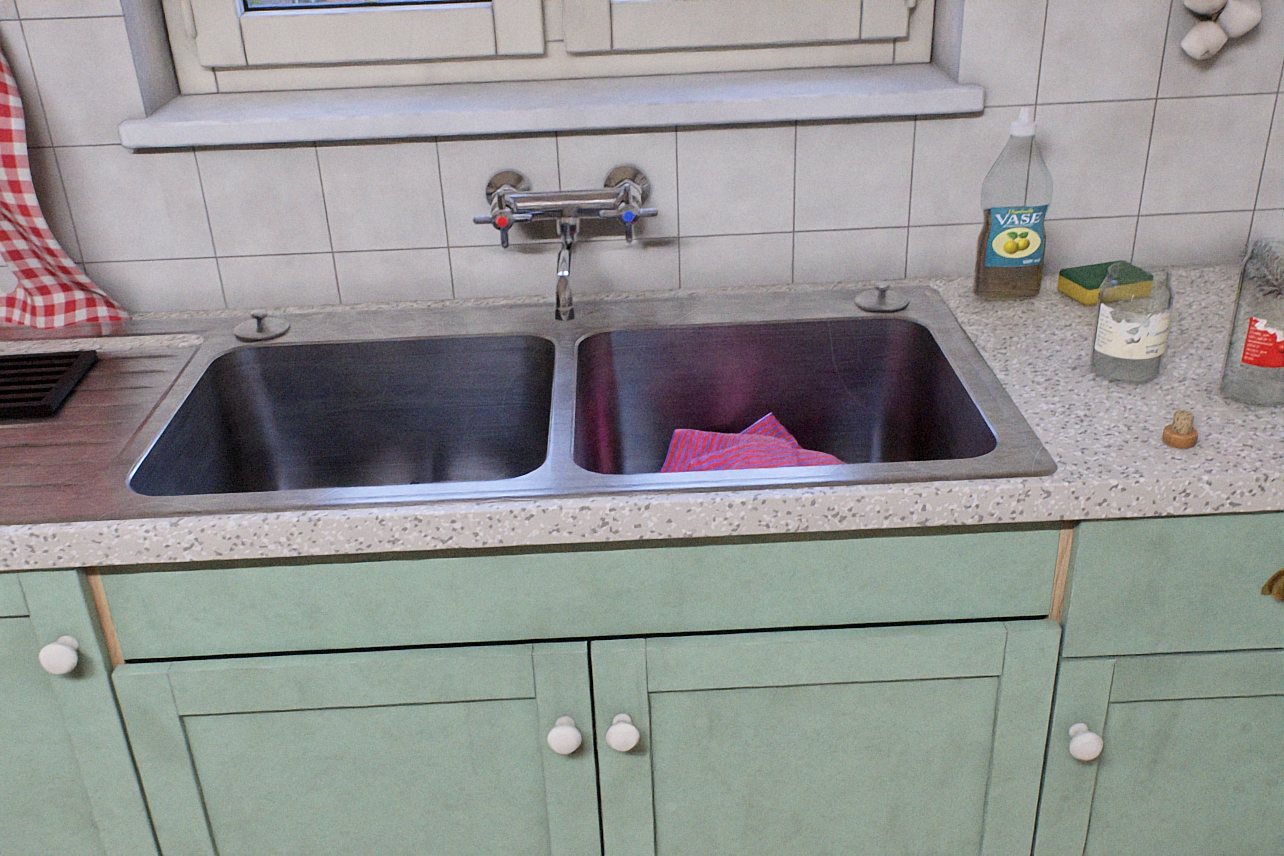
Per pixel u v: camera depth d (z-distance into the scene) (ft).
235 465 5.020
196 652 4.084
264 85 5.386
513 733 4.233
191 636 4.054
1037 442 3.990
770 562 3.991
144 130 4.941
